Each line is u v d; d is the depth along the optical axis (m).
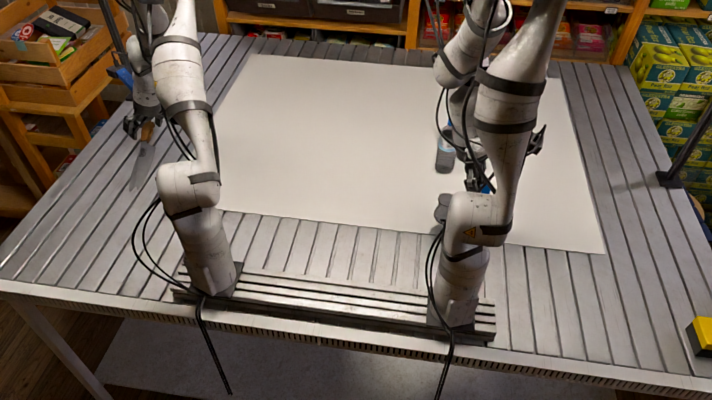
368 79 1.804
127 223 1.303
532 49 0.681
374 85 1.776
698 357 1.040
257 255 1.229
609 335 1.076
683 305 1.130
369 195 1.377
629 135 1.578
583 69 1.864
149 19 0.962
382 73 1.834
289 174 1.438
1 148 2.247
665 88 1.837
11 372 1.946
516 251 1.240
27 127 2.437
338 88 1.761
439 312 1.025
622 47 1.988
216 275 1.055
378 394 1.655
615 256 1.230
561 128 1.598
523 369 1.043
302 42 2.006
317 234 1.294
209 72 1.840
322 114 1.649
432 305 1.044
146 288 1.158
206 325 1.124
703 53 1.829
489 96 0.722
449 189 1.395
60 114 1.723
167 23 1.098
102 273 1.189
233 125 1.604
